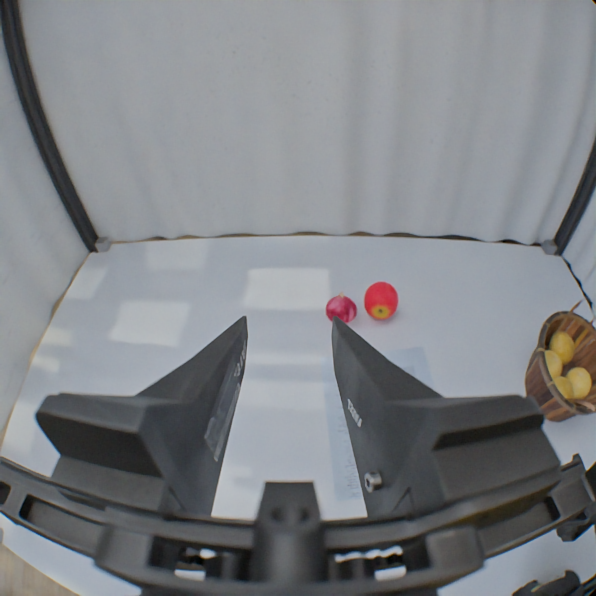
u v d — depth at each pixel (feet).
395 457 0.214
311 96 1.923
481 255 2.579
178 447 0.205
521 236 2.645
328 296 2.363
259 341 2.138
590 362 1.581
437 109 1.879
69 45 1.419
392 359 1.980
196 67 1.745
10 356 1.825
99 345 2.164
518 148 1.937
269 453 1.636
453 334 2.065
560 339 1.677
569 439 1.403
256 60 1.710
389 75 1.729
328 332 2.154
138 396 0.229
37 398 1.837
